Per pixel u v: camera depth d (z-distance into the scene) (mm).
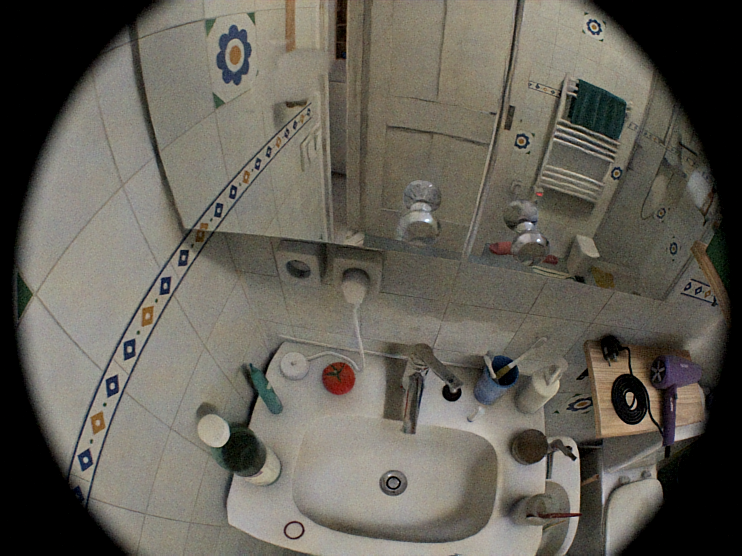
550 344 597
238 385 614
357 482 635
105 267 247
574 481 865
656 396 461
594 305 494
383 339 670
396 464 666
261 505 480
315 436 638
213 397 511
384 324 631
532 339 594
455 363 694
